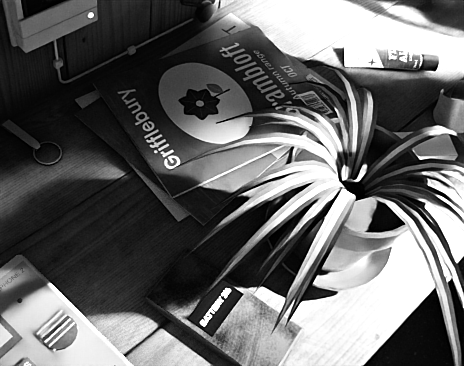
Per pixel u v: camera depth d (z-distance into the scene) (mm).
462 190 736
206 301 594
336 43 861
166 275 604
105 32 723
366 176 579
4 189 646
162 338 576
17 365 492
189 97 728
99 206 650
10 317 507
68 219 636
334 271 636
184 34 827
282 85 764
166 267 620
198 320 581
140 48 795
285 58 805
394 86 826
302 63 817
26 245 612
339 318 614
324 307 619
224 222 452
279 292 621
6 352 493
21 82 678
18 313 511
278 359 570
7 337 497
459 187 738
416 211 492
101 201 654
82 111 713
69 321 518
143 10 747
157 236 639
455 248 685
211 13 841
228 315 589
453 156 748
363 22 897
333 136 546
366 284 621
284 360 572
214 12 862
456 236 694
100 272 606
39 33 616
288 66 795
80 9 635
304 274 440
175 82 739
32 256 606
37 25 606
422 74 848
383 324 617
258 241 436
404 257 668
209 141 693
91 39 714
